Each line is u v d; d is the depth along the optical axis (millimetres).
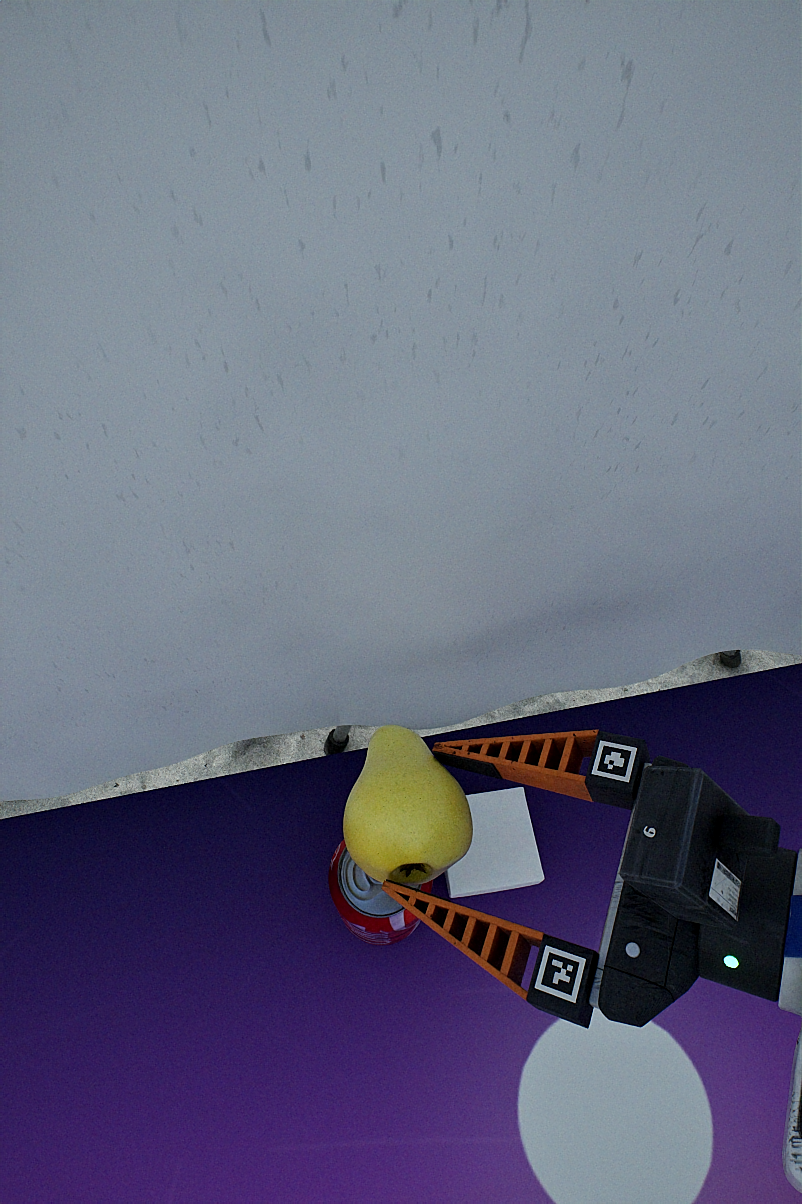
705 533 434
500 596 436
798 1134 257
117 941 544
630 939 318
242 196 213
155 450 300
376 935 468
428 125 197
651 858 262
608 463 356
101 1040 516
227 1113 497
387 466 320
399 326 254
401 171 207
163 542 356
